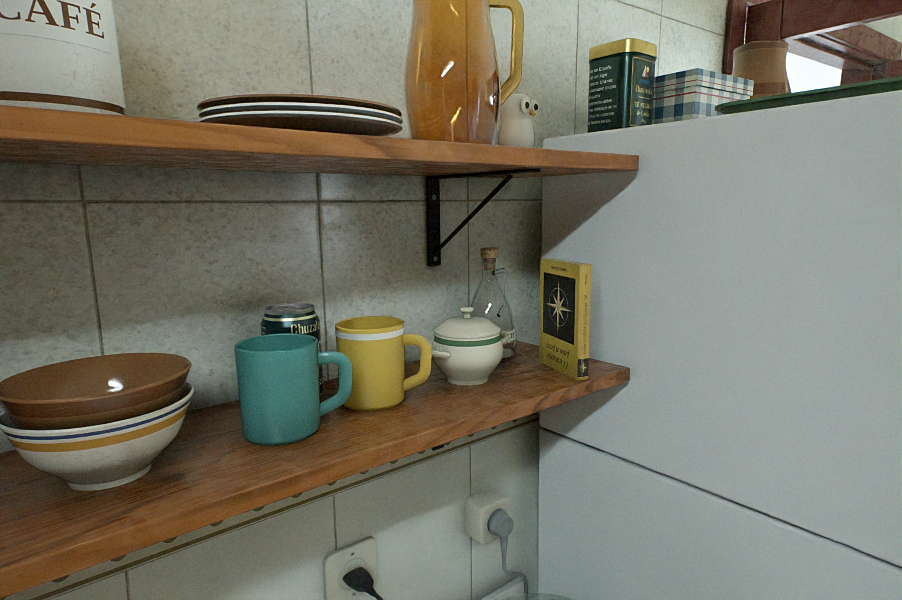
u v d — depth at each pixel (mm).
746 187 686
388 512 873
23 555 399
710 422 755
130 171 605
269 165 588
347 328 698
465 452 960
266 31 674
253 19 663
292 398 562
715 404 747
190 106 633
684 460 791
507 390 723
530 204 984
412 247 840
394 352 656
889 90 645
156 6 602
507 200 949
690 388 771
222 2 641
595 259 864
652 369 812
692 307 755
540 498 1016
